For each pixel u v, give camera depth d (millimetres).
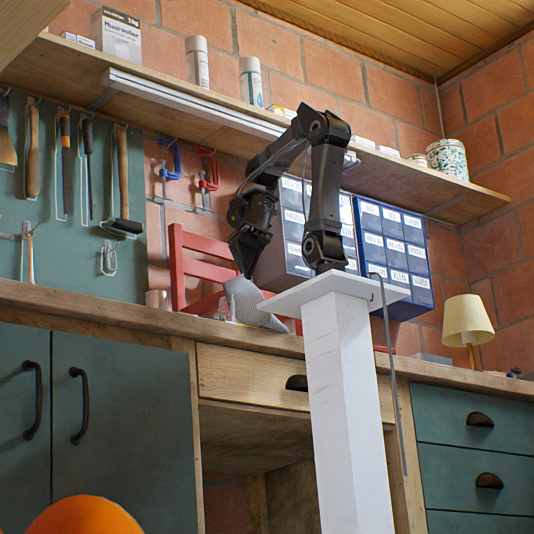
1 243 2750
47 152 2940
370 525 2099
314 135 2408
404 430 2620
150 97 3010
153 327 2210
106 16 2980
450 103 4250
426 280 3599
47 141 2953
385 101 4058
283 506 2893
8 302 2021
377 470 2164
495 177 4007
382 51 4112
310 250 2352
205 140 3327
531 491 2856
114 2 3326
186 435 2175
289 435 2574
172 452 2139
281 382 2415
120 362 2132
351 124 3877
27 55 2839
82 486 1985
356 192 3745
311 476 2833
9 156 2821
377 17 3907
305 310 2308
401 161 3578
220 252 3143
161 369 2191
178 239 3032
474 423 2796
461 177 3820
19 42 1232
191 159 3310
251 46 3671
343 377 2189
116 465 2047
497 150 4024
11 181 2833
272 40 3754
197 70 3151
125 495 2037
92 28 2998
